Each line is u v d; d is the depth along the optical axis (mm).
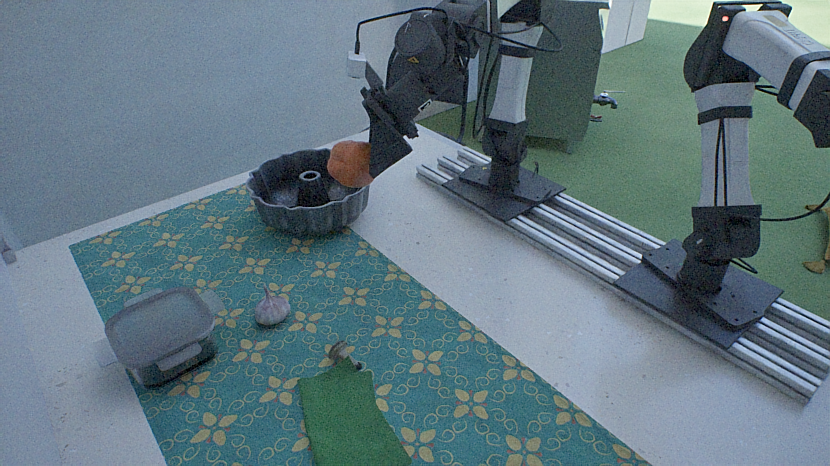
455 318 886
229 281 978
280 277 984
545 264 998
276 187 1189
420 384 777
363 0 2785
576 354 817
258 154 2788
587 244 1026
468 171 1204
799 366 786
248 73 2557
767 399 743
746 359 775
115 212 2442
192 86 2414
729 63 758
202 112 2497
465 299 925
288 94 2746
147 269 1012
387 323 880
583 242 1031
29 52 1976
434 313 897
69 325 895
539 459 676
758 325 817
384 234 1090
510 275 974
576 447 689
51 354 842
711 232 782
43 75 2035
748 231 773
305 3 2586
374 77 772
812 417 718
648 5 4589
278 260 1026
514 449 688
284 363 815
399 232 1094
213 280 981
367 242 1067
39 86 2042
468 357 816
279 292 949
